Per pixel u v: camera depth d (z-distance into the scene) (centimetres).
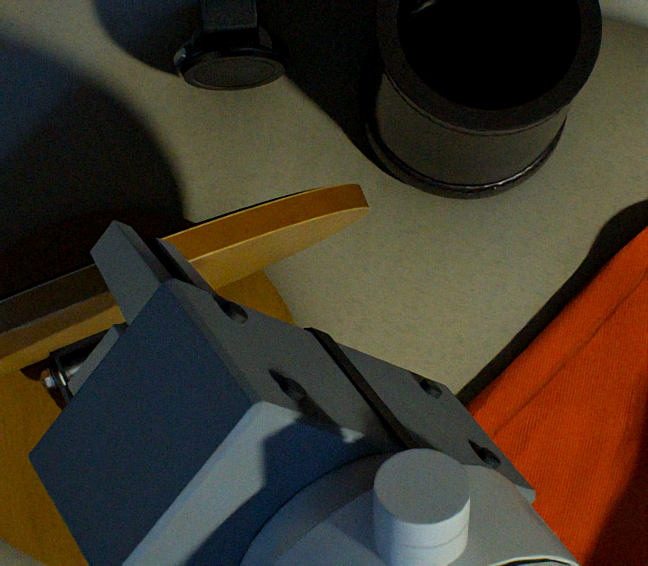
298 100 69.4
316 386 35.0
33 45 69.5
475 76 68.6
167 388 33.5
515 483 39.0
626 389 66.4
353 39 70.1
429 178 66.5
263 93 69.4
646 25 68.2
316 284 67.6
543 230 68.4
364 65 67.8
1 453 64.7
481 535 32.0
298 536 33.7
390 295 67.6
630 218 68.7
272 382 33.3
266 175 68.6
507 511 33.1
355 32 70.1
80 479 34.4
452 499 30.6
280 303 66.4
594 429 66.1
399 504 30.6
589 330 66.7
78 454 34.7
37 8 69.9
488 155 62.5
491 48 68.9
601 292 67.1
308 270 67.7
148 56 69.6
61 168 68.4
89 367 35.4
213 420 32.5
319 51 69.9
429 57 68.7
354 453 34.5
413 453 31.5
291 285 67.6
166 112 69.1
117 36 69.8
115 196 68.2
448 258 68.0
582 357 66.5
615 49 70.3
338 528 32.2
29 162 68.4
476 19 69.0
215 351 33.0
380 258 67.9
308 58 69.8
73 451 34.8
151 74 69.4
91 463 34.3
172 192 68.3
